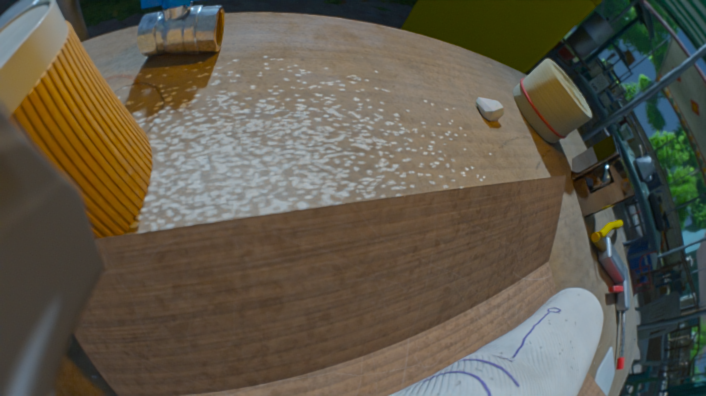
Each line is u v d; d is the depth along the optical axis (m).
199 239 0.069
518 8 0.915
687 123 2.755
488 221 0.126
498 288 0.153
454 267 0.123
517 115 0.295
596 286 0.243
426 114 0.217
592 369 0.192
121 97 0.125
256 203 0.138
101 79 0.068
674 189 4.653
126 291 0.060
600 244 0.252
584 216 0.283
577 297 0.123
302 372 0.100
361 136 0.181
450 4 1.147
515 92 0.311
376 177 0.172
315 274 0.090
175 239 0.066
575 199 0.286
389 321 0.113
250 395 0.089
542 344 0.089
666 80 0.510
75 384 0.057
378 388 0.109
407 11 2.078
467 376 0.079
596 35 1.048
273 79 0.174
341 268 0.094
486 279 0.141
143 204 0.113
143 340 0.066
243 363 0.086
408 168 0.185
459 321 0.137
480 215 0.121
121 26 0.950
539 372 0.076
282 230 0.081
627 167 1.117
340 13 1.643
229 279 0.077
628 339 0.258
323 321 0.097
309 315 0.093
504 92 0.308
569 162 0.322
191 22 0.125
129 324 0.062
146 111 0.130
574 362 0.082
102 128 0.070
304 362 0.099
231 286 0.077
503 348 0.100
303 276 0.088
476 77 0.290
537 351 0.087
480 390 0.070
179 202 0.122
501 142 0.249
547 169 0.275
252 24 0.191
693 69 1.515
